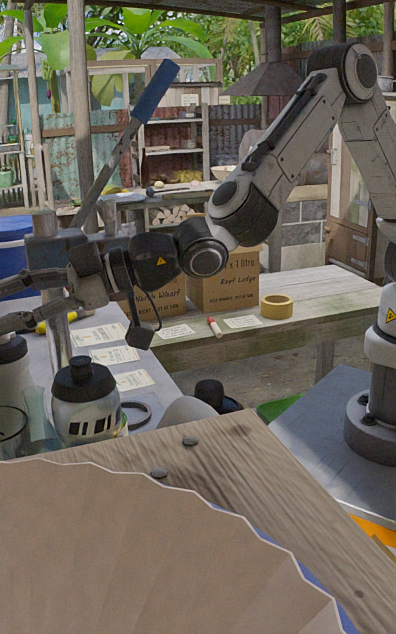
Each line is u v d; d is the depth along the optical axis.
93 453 0.226
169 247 0.530
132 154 5.803
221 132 6.147
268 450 0.225
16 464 0.160
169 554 0.142
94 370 0.581
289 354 3.192
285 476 0.209
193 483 0.207
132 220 5.216
